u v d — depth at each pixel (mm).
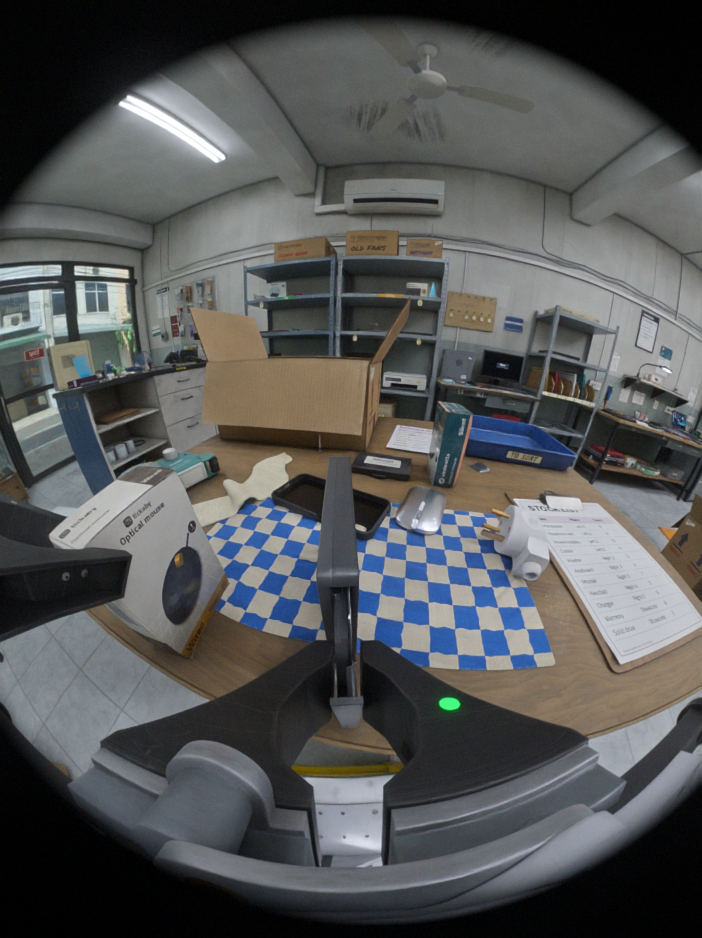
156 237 1786
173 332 2435
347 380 434
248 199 1603
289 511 318
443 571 241
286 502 314
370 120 824
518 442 653
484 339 2065
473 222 1544
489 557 259
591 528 301
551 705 114
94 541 77
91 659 449
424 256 1510
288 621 181
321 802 156
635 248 1187
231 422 470
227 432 542
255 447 513
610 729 81
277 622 179
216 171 1168
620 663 122
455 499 371
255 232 1801
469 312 1960
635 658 122
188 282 2080
